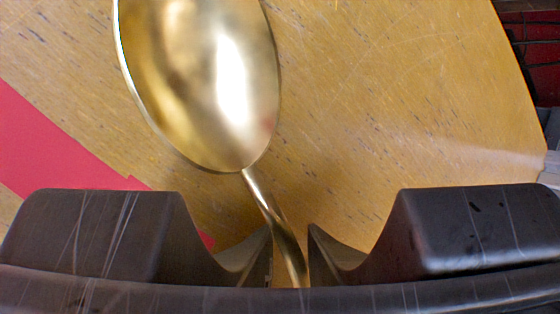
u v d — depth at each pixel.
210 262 0.052
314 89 0.169
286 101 0.162
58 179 0.116
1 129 0.103
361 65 0.182
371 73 0.186
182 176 0.141
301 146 0.169
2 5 0.097
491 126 0.258
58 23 0.109
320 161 0.175
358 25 0.178
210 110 0.139
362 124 0.187
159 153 0.135
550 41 1.295
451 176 0.235
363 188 0.193
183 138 0.128
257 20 0.131
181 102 0.133
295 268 0.140
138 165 0.132
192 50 0.134
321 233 0.125
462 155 0.240
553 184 0.308
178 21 0.129
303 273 0.143
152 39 0.124
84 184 0.121
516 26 1.735
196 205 0.146
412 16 0.198
